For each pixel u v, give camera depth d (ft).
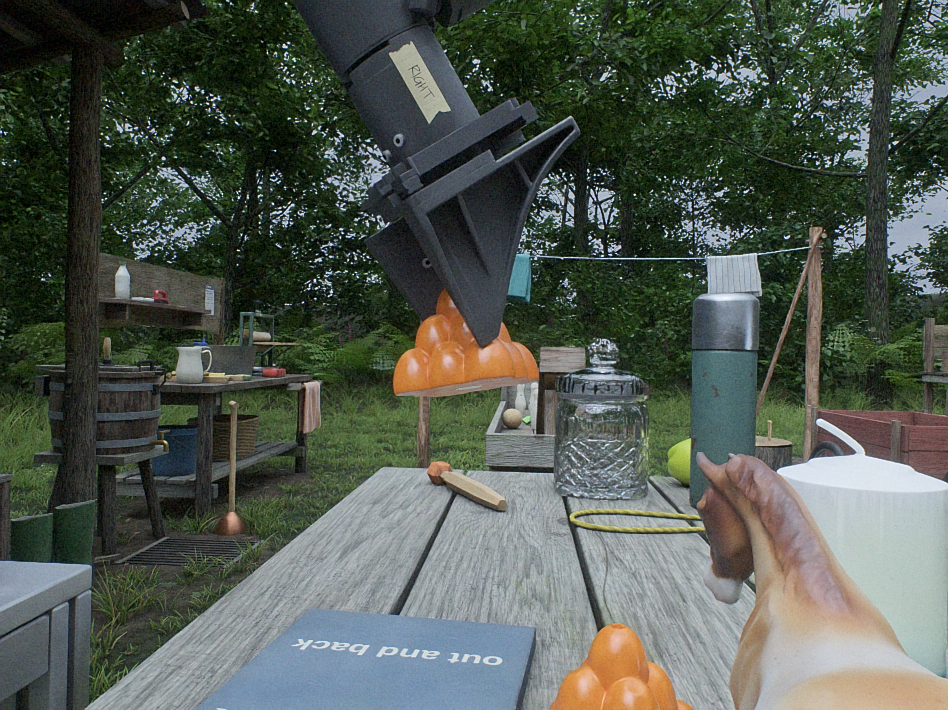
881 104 41.281
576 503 3.090
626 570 2.147
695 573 2.133
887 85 41.316
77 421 9.098
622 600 1.884
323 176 47.427
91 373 9.200
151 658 1.475
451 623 1.570
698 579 2.076
